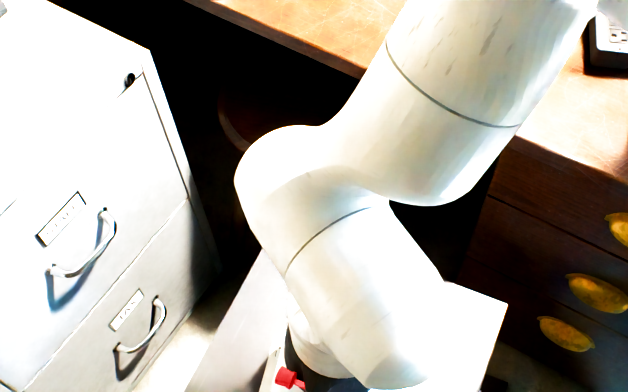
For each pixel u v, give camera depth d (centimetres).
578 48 87.7
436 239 157.1
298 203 53.9
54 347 107.4
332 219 53.7
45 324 102.3
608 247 93.4
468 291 92.0
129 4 171.0
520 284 114.2
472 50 39.8
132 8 172.7
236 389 86.0
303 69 125.6
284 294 92.5
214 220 161.3
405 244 53.9
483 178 165.4
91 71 91.9
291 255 54.7
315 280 53.1
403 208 161.6
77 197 94.3
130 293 120.8
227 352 88.5
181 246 129.7
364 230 53.4
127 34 175.6
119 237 109.0
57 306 102.8
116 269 112.8
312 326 55.7
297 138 56.2
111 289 114.4
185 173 118.1
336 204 53.8
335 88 123.0
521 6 38.0
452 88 41.3
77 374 117.7
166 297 134.3
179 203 121.2
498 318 89.9
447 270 153.0
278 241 55.8
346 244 52.7
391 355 49.8
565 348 116.8
